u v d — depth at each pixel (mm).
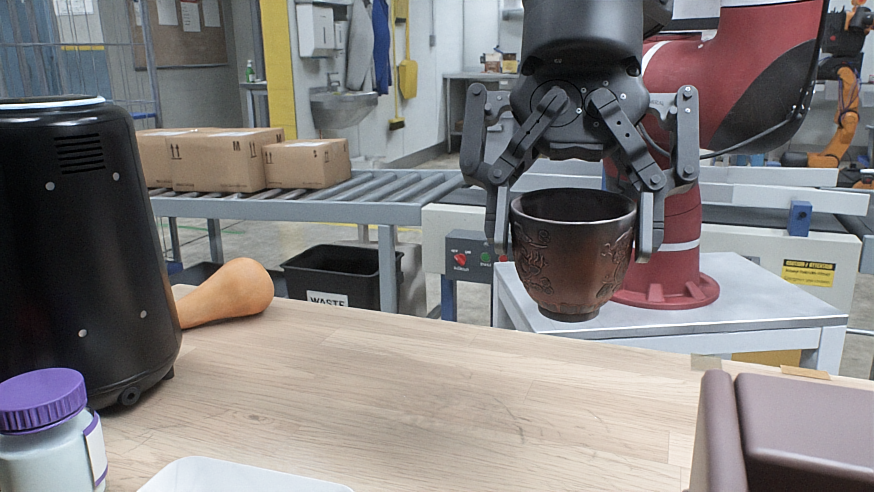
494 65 7169
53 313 498
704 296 986
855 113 4910
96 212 504
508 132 4162
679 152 373
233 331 705
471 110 401
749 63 728
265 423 531
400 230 4397
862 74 6505
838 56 4872
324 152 2252
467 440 504
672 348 929
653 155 941
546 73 399
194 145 2308
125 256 526
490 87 7856
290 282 2297
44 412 398
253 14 6244
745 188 1718
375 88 5447
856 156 6712
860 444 210
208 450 497
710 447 211
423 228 1892
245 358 643
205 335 696
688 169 368
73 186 490
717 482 194
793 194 1668
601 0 378
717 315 946
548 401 558
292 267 2267
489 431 516
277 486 427
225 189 2313
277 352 655
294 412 547
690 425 521
